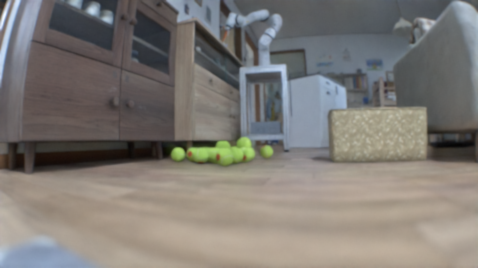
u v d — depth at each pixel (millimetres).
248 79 2074
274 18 1957
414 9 2950
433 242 138
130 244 178
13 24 569
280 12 3763
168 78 1190
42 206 255
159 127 1119
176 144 1887
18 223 178
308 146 2720
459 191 258
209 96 1517
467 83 487
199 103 1380
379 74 4185
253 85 5099
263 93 5018
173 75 1235
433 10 2769
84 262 134
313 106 2655
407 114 731
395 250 143
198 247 181
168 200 341
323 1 3293
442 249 122
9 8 536
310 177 530
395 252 140
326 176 532
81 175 579
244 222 243
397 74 1143
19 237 148
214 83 1597
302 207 290
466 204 197
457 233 137
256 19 1953
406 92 1040
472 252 99
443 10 2641
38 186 385
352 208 266
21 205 242
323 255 156
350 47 4370
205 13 2366
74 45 629
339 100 3014
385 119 764
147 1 976
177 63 1366
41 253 125
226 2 3066
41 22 489
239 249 177
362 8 3326
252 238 199
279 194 372
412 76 939
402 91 1096
